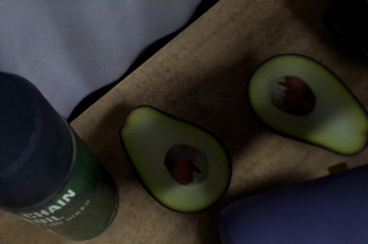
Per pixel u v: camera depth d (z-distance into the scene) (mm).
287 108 398
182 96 457
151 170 406
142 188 435
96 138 458
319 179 212
